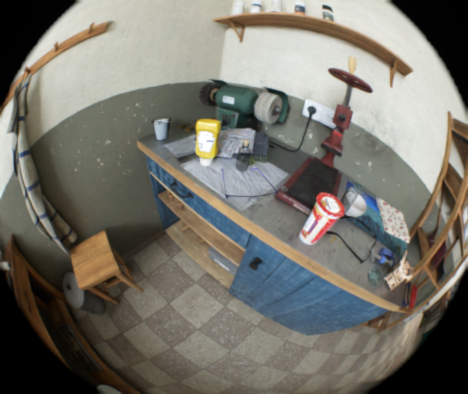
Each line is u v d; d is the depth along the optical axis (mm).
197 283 921
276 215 396
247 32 545
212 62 712
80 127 364
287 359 456
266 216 390
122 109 506
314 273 331
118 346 305
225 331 669
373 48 165
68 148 347
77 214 491
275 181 504
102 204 628
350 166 615
